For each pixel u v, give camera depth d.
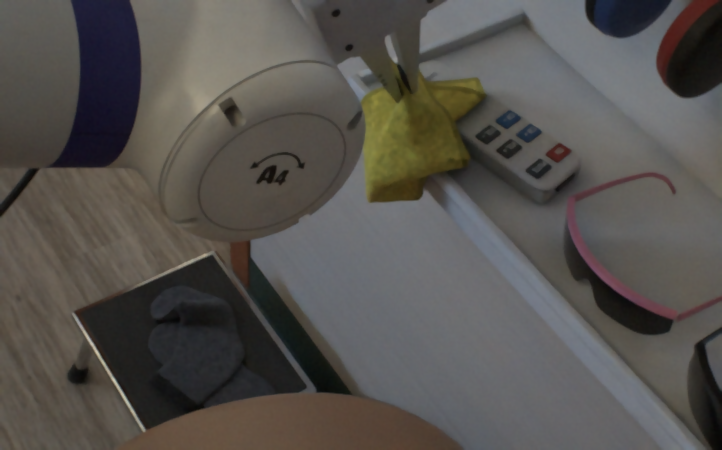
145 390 1.694
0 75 0.422
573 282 0.838
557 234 0.868
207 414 1.308
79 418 1.881
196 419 1.302
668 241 0.871
